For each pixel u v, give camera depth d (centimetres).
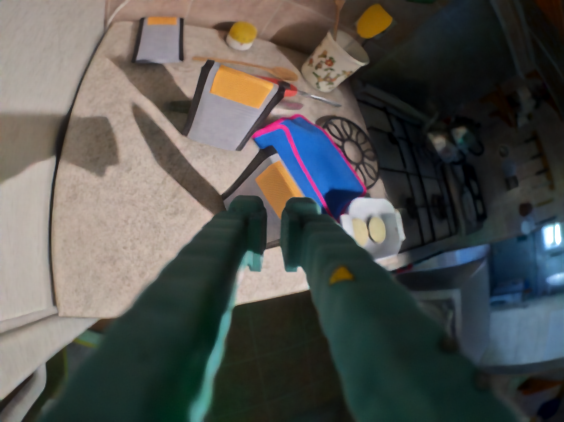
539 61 31.9
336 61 44.8
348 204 45.7
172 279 7.6
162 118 33.7
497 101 69.5
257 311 123.3
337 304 7.9
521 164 87.3
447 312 80.5
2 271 9.8
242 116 29.4
